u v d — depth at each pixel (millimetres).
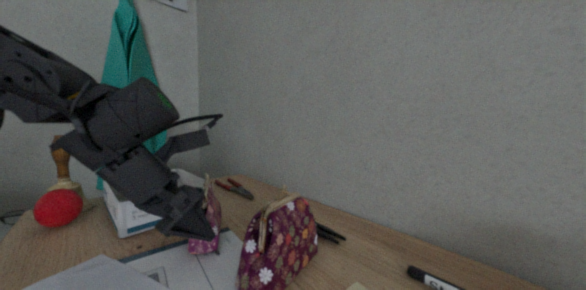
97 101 248
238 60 782
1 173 715
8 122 715
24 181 746
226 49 848
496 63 284
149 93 226
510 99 277
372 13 402
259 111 696
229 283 240
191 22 1052
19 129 729
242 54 759
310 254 284
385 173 399
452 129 320
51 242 326
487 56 290
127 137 233
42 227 372
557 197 255
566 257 254
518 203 277
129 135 232
